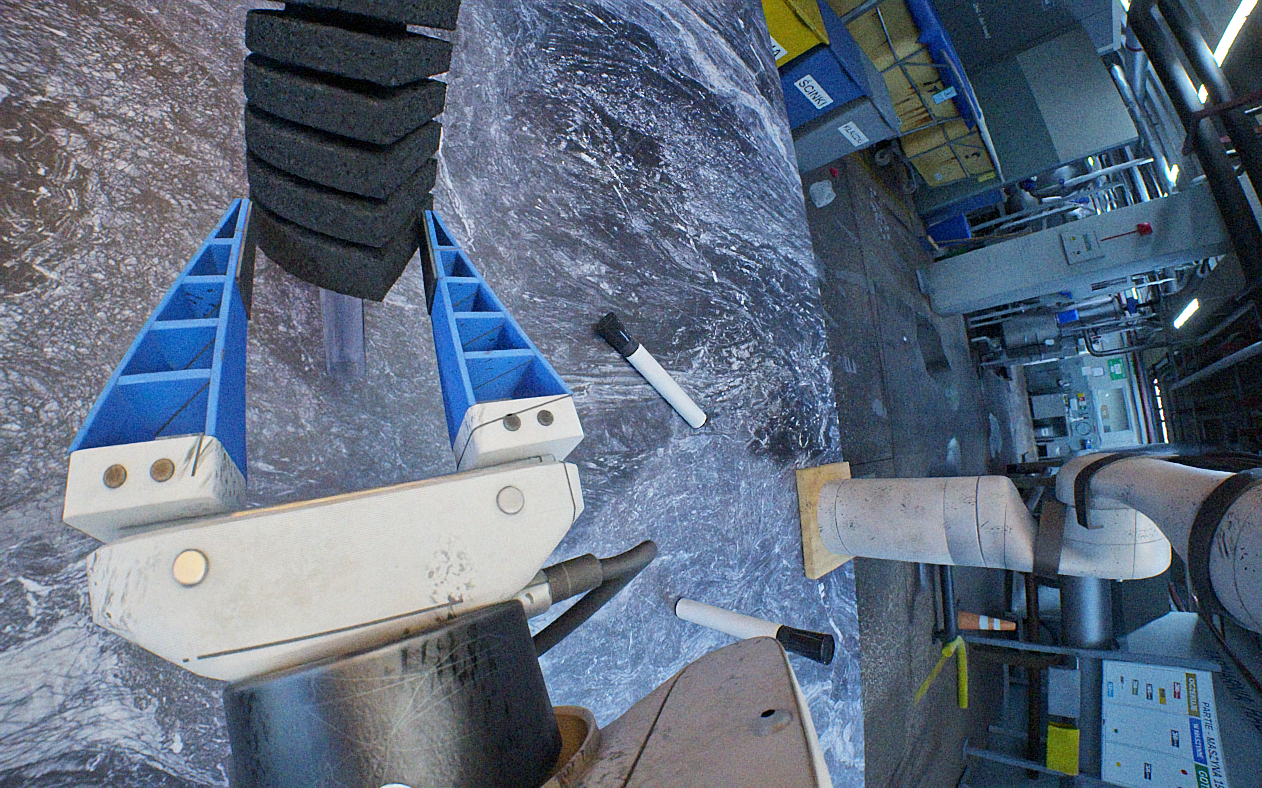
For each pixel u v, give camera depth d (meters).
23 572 0.120
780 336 0.545
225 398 0.080
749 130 0.598
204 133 0.192
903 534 0.429
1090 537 0.308
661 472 0.374
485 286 0.127
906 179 4.707
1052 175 6.821
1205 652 4.141
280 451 0.203
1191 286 4.463
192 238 0.187
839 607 0.536
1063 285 3.541
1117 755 2.360
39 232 0.136
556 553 0.297
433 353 0.266
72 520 0.052
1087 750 2.606
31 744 0.114
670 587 0.358
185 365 0.087
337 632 0.061
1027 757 3.220
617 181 0.400
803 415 0.550
